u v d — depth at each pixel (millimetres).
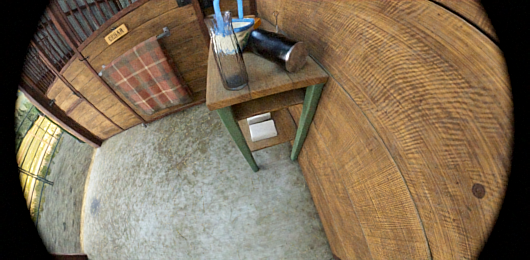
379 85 226
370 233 310
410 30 115
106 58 661
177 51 951
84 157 1267
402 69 161
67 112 748
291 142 1162
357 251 384
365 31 205
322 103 497
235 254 736
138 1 491
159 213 895
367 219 330
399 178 210
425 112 137
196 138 1303
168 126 1430
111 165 1171
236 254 736
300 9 393
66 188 888
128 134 1434
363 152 330
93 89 824
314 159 731
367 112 285
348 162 415
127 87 883
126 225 788
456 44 56
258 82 391
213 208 936
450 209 82
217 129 1344
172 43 875
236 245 775
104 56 638
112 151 1295
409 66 145
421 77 129
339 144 451
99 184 1012
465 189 63
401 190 204
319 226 807
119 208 877
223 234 822
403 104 180
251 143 852
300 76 394
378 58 204
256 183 1032
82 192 910
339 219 540
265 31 390
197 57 1068
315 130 628
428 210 128
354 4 193
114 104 1106
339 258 565
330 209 634
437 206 110
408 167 186
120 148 1313
